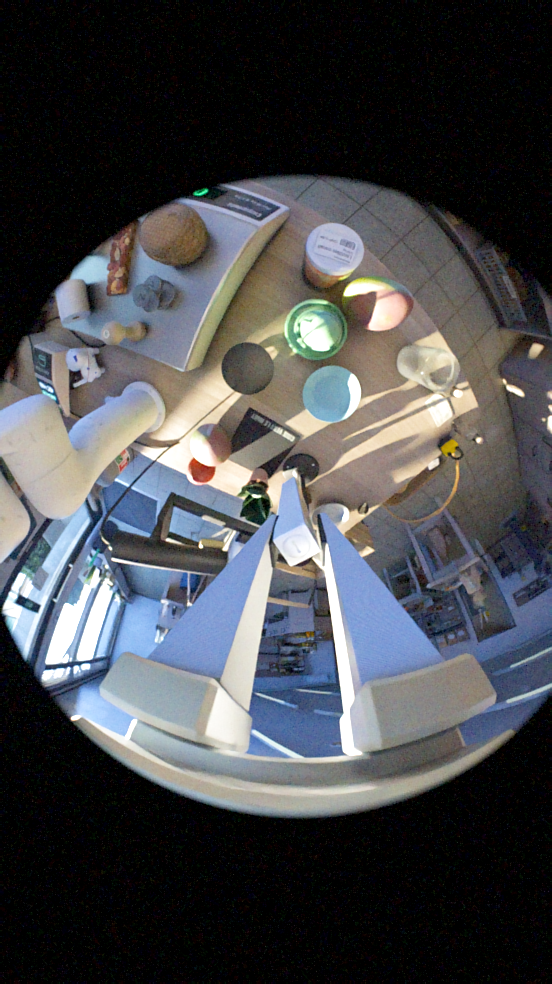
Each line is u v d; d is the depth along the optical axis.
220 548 0.223
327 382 0.344
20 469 0.082
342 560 0.067
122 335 0.135
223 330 0.263
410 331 0.267
